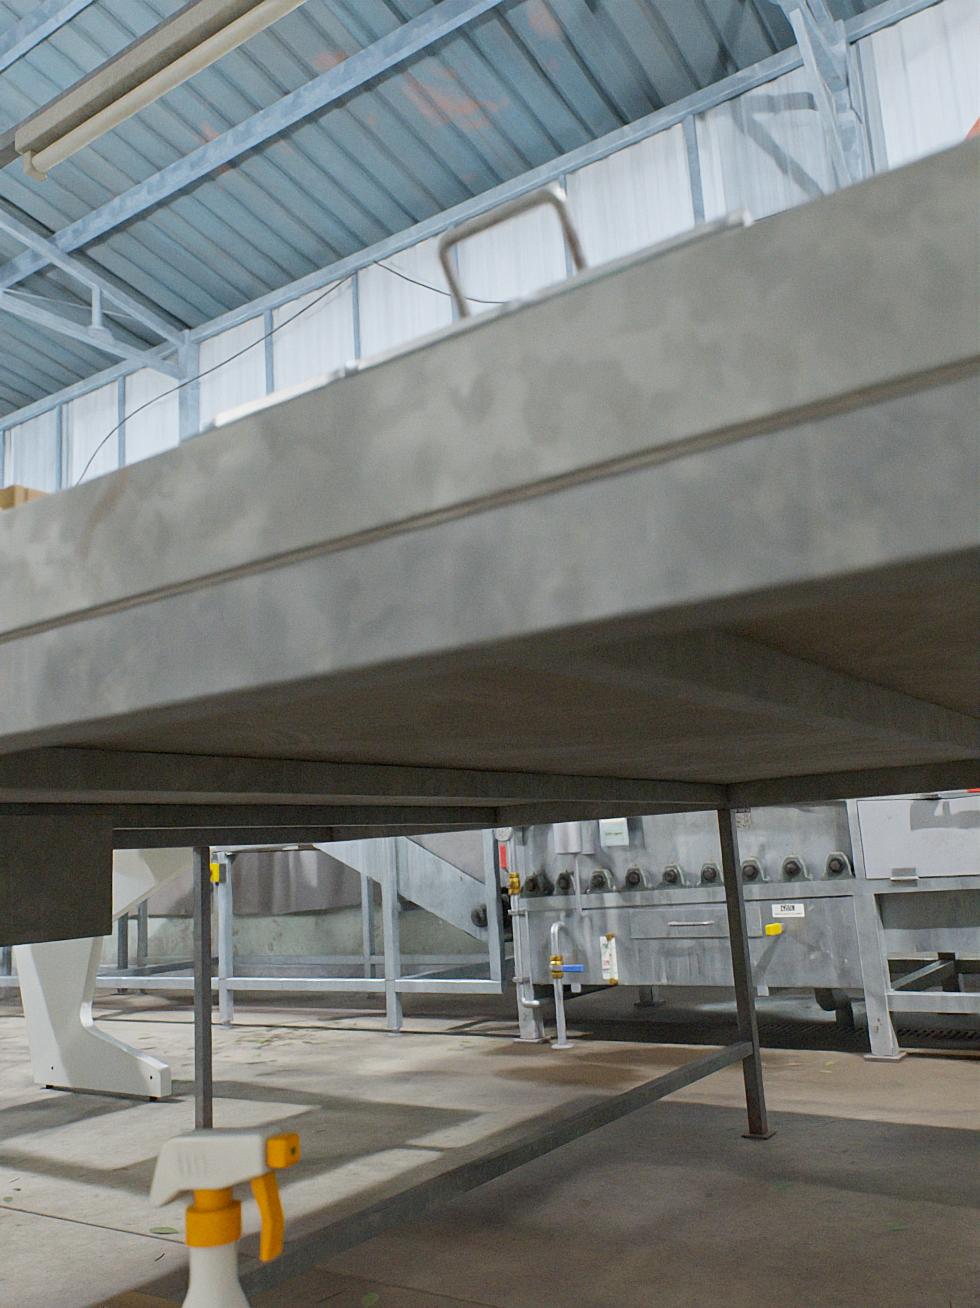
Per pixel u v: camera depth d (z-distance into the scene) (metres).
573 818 2.560
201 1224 0.645
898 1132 2.189
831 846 3.088
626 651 0.557
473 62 5.455
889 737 1.019
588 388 0.391
